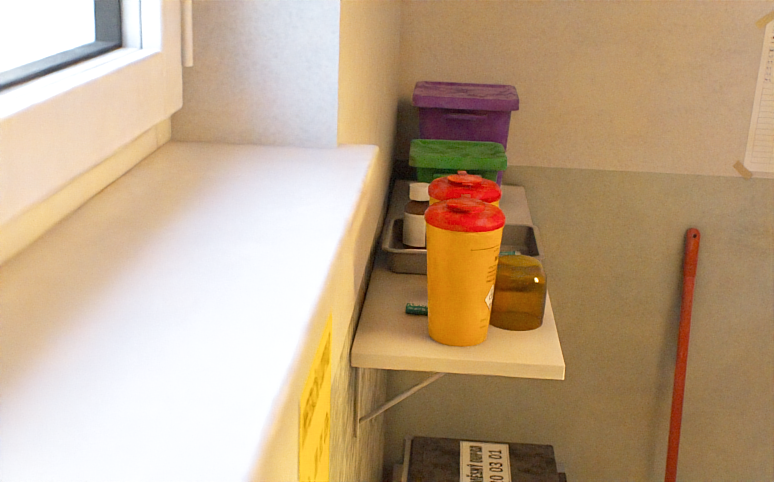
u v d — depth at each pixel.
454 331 1.296
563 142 2.093
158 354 0.523
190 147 0.985
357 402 1.405
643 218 2.128
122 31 0.886
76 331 0.547
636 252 2.150
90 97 0.714
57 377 0.493
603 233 2.143
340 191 0.847
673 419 2.171
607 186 2.113
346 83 1.065
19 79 0.683
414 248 1.648
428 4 2.031
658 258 2.151
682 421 2.256
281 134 1.005
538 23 2.027
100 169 0.810
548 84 2.061
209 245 0.697
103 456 0.424
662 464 2.290
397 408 2.296
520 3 2.018
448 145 1.820
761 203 2.101
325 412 1.026
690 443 2.270
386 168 1.832
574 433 2.283
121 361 0.513
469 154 1.756
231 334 0.551
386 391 2.286
